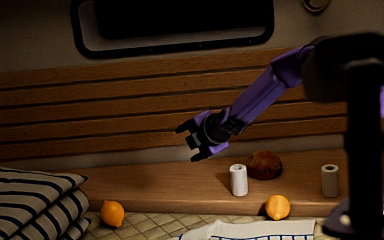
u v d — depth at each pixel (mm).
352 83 577
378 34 612
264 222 1806
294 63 1381
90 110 2152
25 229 1627
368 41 610
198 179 2086
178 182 2083
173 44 2064
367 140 593
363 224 625
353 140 597
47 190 1705
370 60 583
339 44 609
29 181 1746
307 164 2098
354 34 611
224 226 1808
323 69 605
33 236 1622
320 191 1950
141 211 1960
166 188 2058
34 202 1664
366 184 609
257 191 1987
